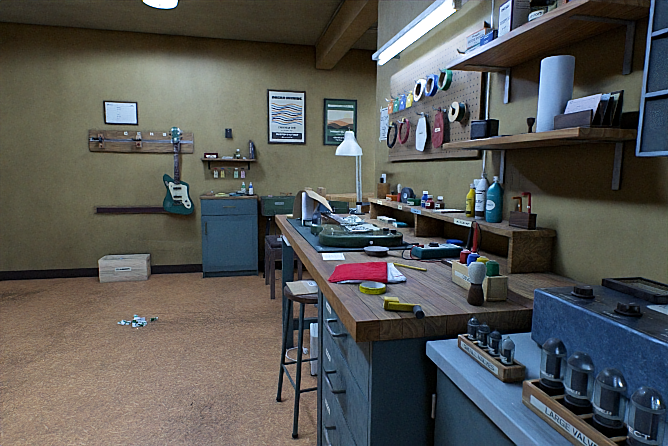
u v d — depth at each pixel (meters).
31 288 4.130
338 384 1.200
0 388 2.268
